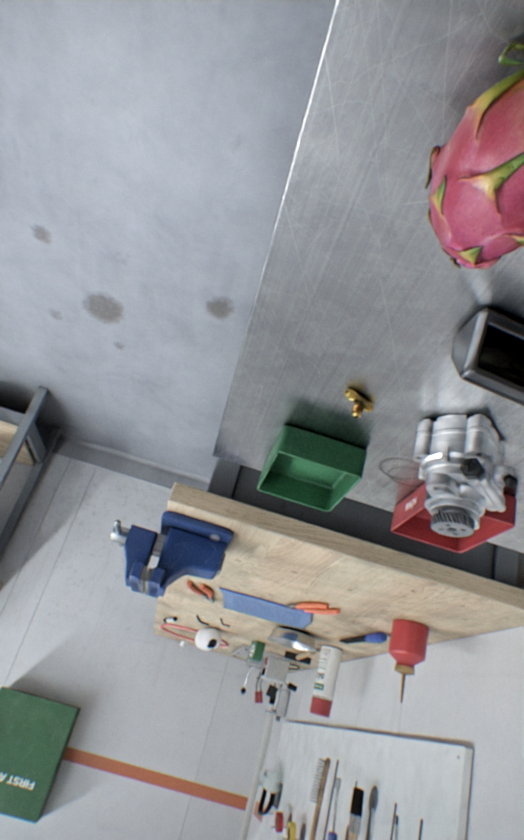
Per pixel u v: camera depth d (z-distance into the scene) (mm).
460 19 304
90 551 3181
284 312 548
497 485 595
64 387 2856
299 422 727
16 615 2991
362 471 730
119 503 3314
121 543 1144
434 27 310
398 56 327
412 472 769
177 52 1260
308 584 1264
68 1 1224
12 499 3220
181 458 3277
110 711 2892
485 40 309
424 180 391
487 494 591
